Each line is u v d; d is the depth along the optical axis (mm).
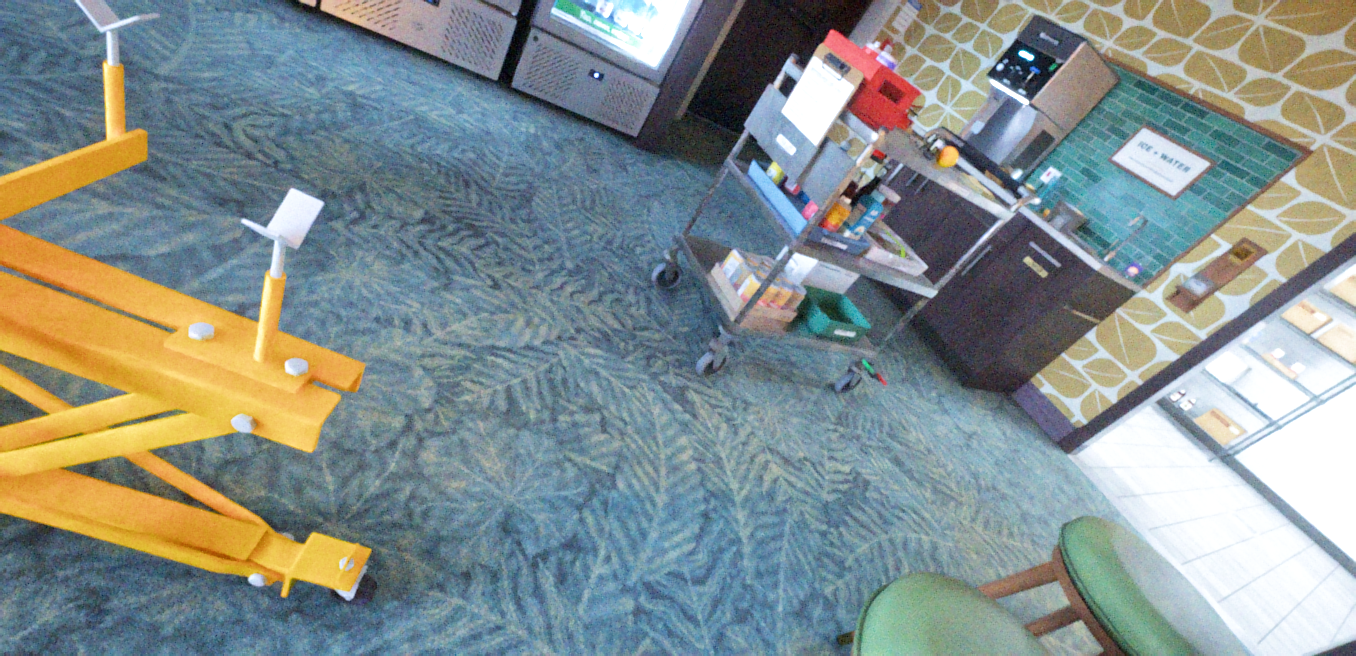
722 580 1334
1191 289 2855
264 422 605
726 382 1972
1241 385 5411
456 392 1338
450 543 1070
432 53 2625
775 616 1337
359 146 1879
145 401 713
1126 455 3883
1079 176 3401
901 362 2983
